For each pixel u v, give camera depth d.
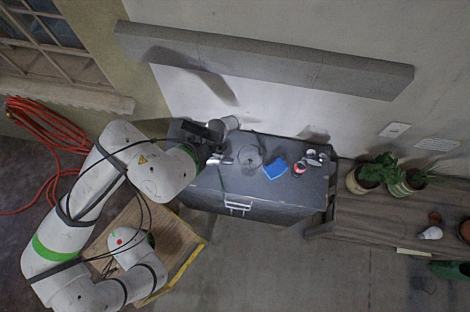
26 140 2.298
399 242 1.269
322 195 1.223
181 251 1.320
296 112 1.108
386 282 1.940
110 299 0.750
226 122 0.896
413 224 1.299
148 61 0.884
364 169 1.130
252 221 2.083
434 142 1.119
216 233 2.050
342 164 1.402
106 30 0.856
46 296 0.673
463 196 1.349
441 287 1.931
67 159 2.242
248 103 1.112
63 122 1.726
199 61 0.839
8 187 2.153
